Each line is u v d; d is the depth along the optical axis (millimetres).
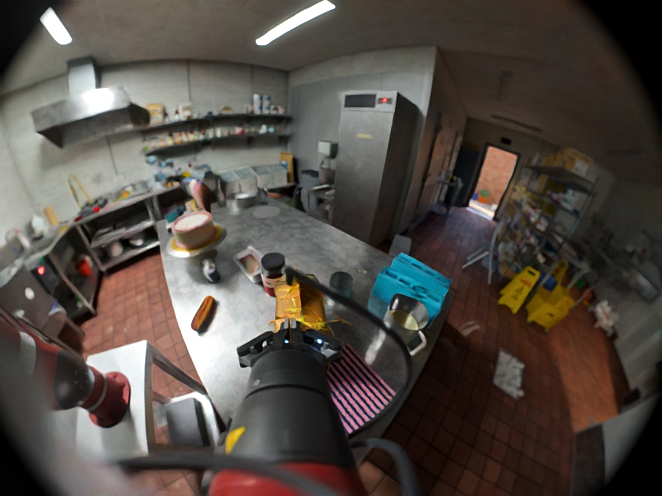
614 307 1053
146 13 479
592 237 2069
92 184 1437
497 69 1119
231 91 2270
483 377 1092
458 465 612
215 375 408
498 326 1505
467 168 4162
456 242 2982
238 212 1255
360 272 806
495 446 637
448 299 686
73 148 1041
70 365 141
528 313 1604
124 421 278
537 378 946
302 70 2480
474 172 4318
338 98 2347
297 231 1066
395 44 1391
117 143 1489
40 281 568
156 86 1479
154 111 1583
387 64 1644
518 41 562
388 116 1495
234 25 1054
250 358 181
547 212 2188
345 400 389
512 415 773
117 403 299
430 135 2046
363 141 1809
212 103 2185
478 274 2243
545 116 1490
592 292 1712
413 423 899
